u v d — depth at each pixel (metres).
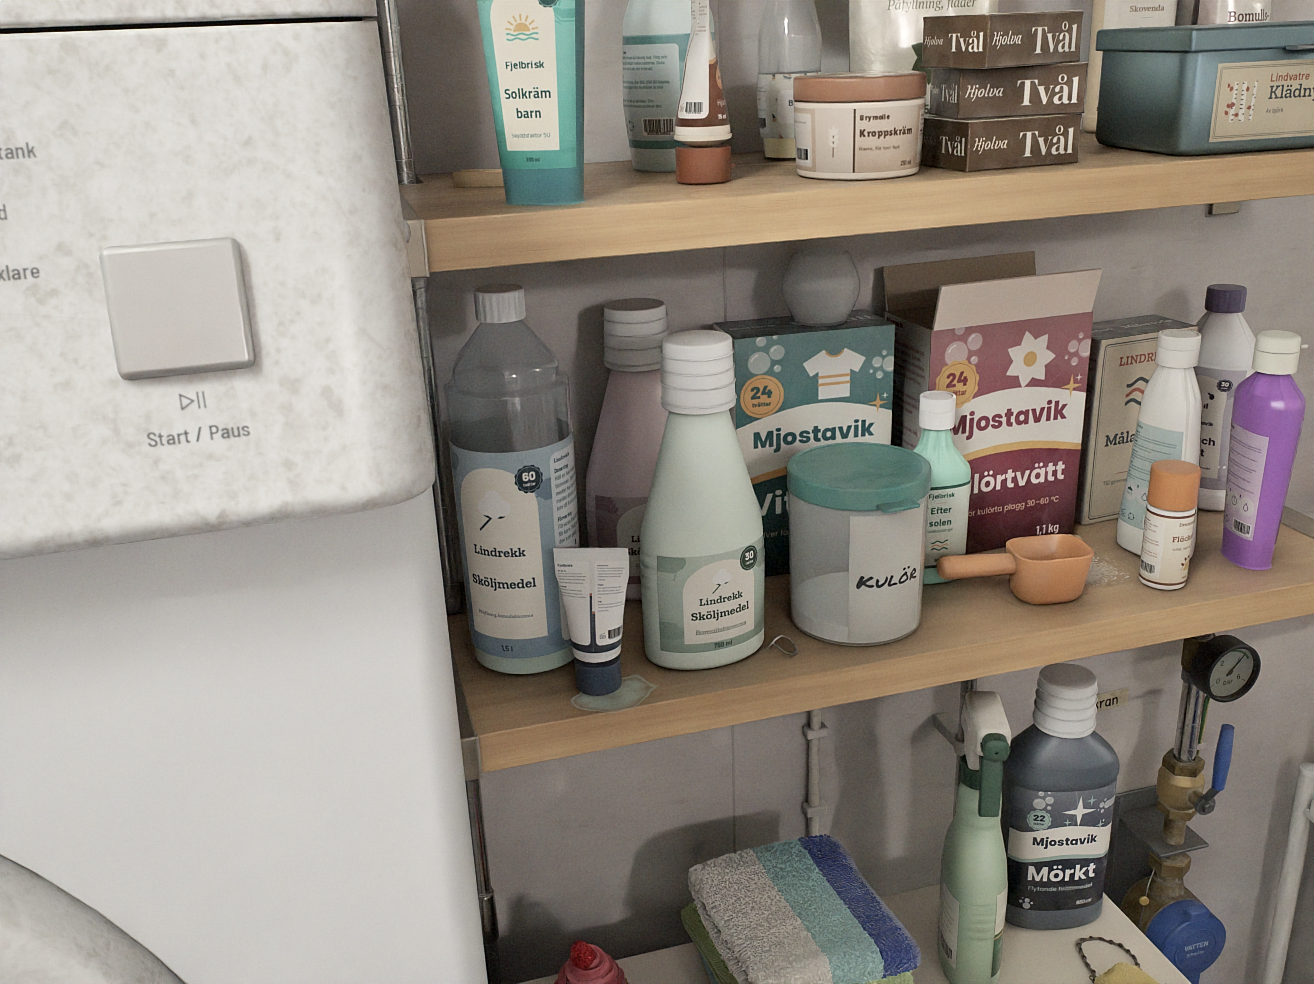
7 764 0.308
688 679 0.858
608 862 1.169
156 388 0.277
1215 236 1.121
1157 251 1.109
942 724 1.203
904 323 0.994
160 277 0.272
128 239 0.273
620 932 1.202
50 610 0.298
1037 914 1.087
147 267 0.271
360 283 0.288
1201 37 0.792
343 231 0.286
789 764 1.190
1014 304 0.966
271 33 0.277
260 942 0.347
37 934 0.310
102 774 0.316
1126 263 1.104
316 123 0.282
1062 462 1.038
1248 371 1.057
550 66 0.686
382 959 0.360
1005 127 0.788
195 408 0.280
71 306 0.271
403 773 0.341
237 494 0.284
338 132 0.284
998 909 0.996
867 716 1.197
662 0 0.817
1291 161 0.825
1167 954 1.268
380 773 0.339
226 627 0.312
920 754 1.233
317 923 0.350
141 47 0.271
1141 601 0.944
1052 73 0.789
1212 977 1.482
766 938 0.955
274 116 0.279
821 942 0.950
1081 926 1.099
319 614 0.318
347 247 0.286
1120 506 1.095
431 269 0.688
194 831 0.329
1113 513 1.095
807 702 0.865
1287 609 0.966
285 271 0.283
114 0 0.268
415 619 0.327
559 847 1.147
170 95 0.273
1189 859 1.288
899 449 0.921
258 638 0.316
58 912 0.321
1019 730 1.259
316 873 0.344
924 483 0.865
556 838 1.142
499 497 0.817
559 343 0.980
